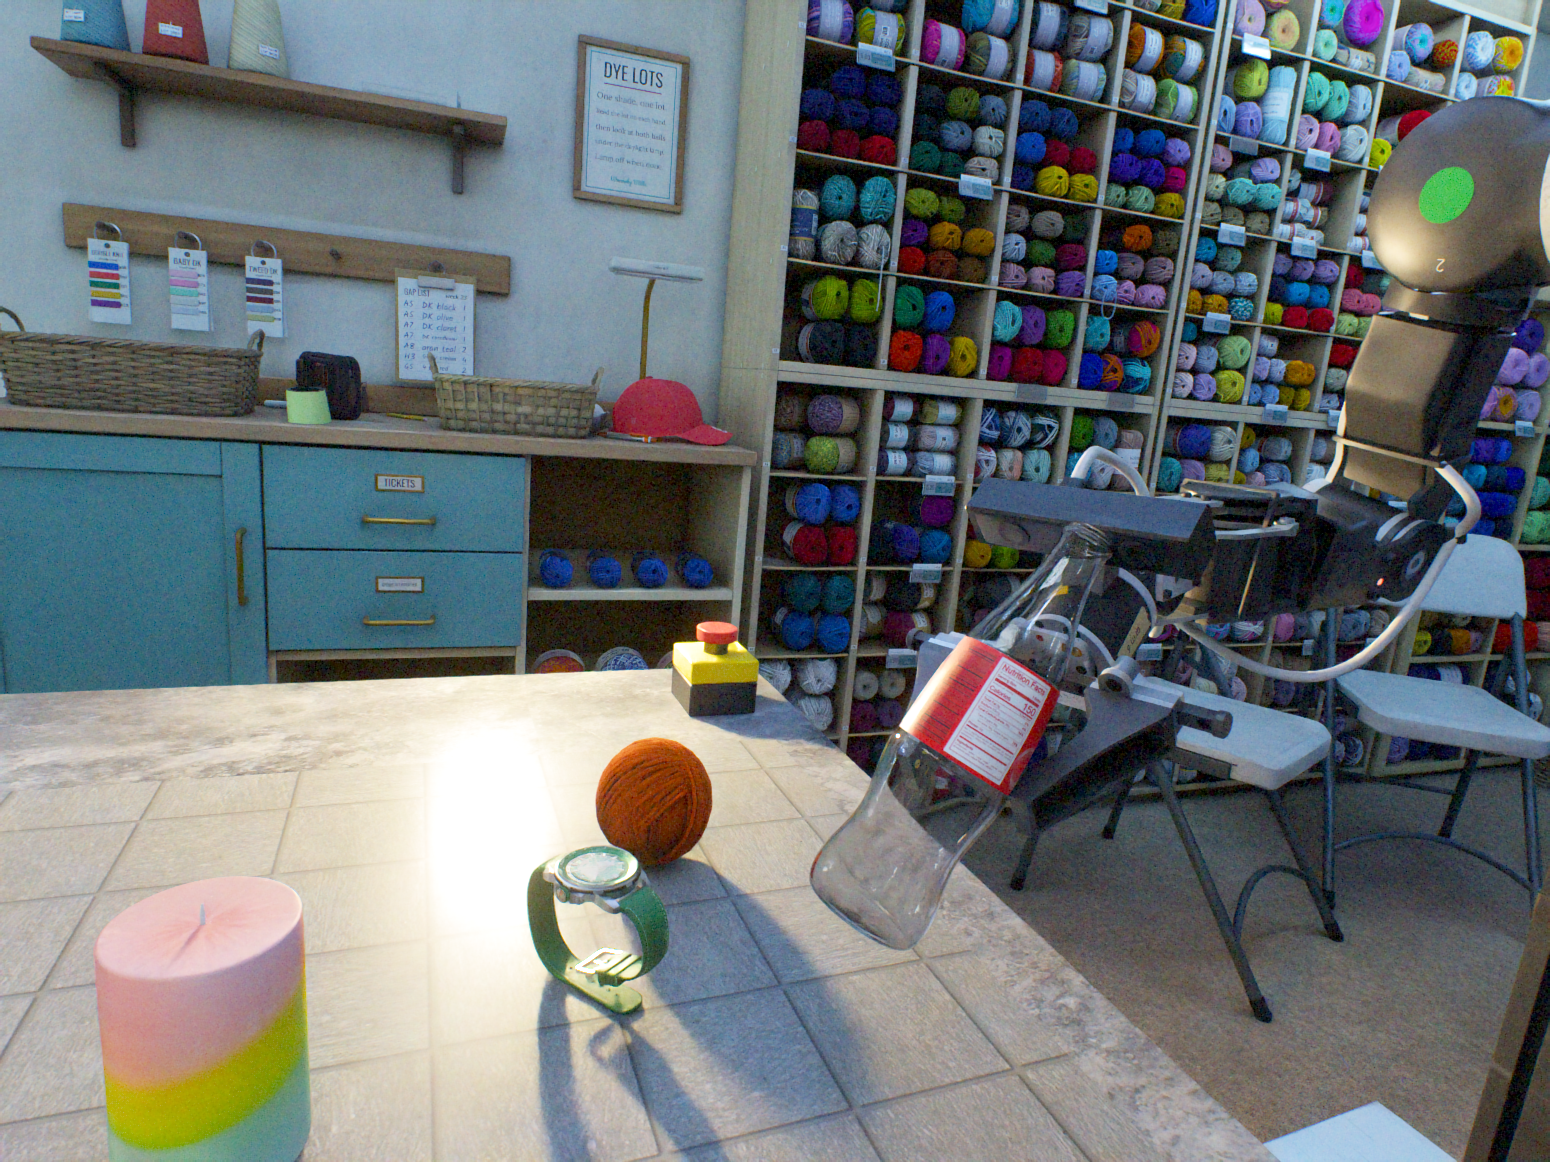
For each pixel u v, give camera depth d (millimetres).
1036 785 404
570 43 1919
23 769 649
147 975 306
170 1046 310
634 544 2192
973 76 1836
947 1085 424
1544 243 477
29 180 1670
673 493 2196
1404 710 1986
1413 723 1956
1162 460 2230
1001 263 1978
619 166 1999
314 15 1759
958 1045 451
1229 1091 1425
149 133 1714
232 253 1786
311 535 1544
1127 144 1997
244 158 1773
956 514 2082
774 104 1821
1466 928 1964
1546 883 484
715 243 2113
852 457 1967
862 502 1987
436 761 721
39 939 468
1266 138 2122
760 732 839
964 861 2070
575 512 2128
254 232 1790
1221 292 2185
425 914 519
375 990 453
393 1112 381
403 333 1889
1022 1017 475
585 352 2070
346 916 510
